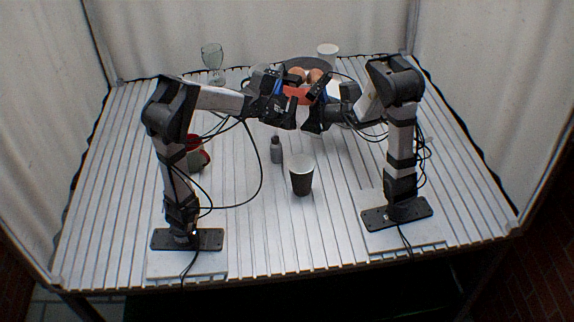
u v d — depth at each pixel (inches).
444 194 45.25
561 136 31.76
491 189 45.34
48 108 44.24
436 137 52.63
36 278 36.21
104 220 44.84
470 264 63.57
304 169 46.36
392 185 39.13
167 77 31.90
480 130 49.60
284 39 66.45
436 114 56.30
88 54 58.13
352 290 59.39
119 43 62.42
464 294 52.69
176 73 67.42
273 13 62.64
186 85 31.68
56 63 47.34
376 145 52.03
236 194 47.62
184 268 39.04
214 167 50.50
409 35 66.01
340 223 43.16
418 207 42.76
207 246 40.47
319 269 39.47
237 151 52.48
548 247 41.77
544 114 35.87
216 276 39.02
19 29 37.94
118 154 53.28
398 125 35.57
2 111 34.50
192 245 40.35
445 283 58.89
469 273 64.02
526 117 39.53
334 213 44.22
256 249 41.24
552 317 40.36
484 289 58.56
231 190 47.49
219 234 41.53
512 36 39.50
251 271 39.32
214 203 46.12
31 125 40.36
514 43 39.56
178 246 40.23
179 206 36.34
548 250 41.77
